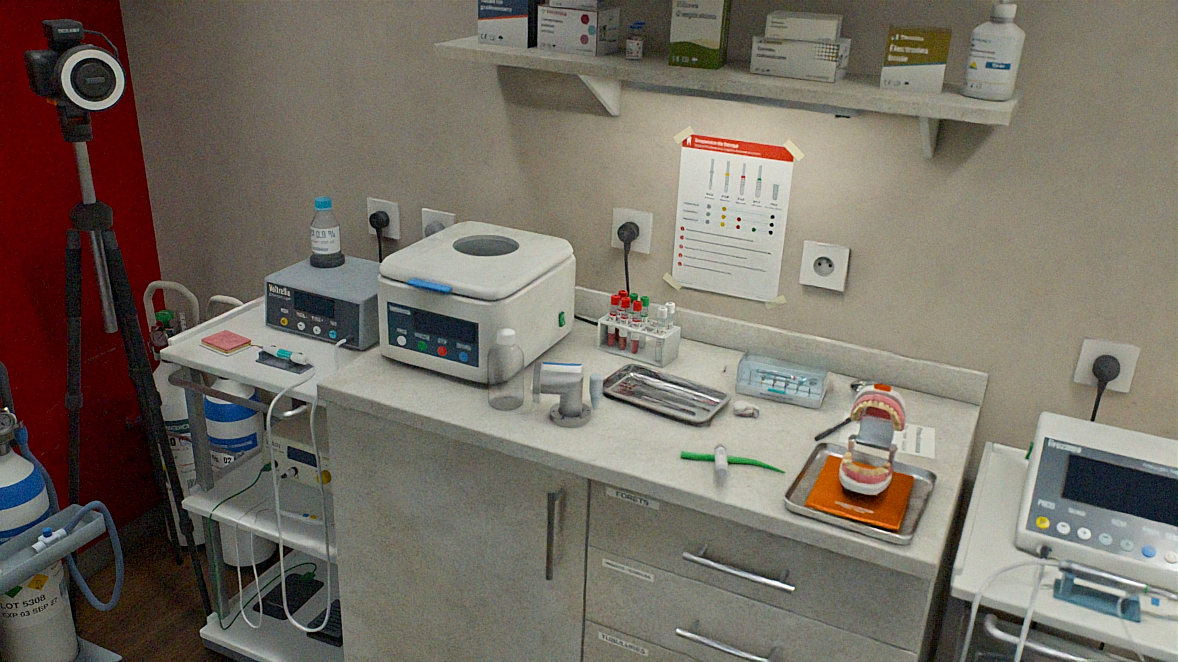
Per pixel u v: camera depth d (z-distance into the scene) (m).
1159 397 1.662
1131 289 1.624
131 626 2.470
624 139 1.919
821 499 1.466
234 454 2.463
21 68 2.183
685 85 1.627
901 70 1.538
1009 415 1.780
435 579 1.837
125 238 2.511
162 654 2.387
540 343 1.858
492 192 2.093
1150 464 1.489
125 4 2.357
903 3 1.623
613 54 1.777
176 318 2.667
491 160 2.067
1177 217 1.560
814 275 1.835
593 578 1.668
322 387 1.763
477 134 2.060
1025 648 1.355
